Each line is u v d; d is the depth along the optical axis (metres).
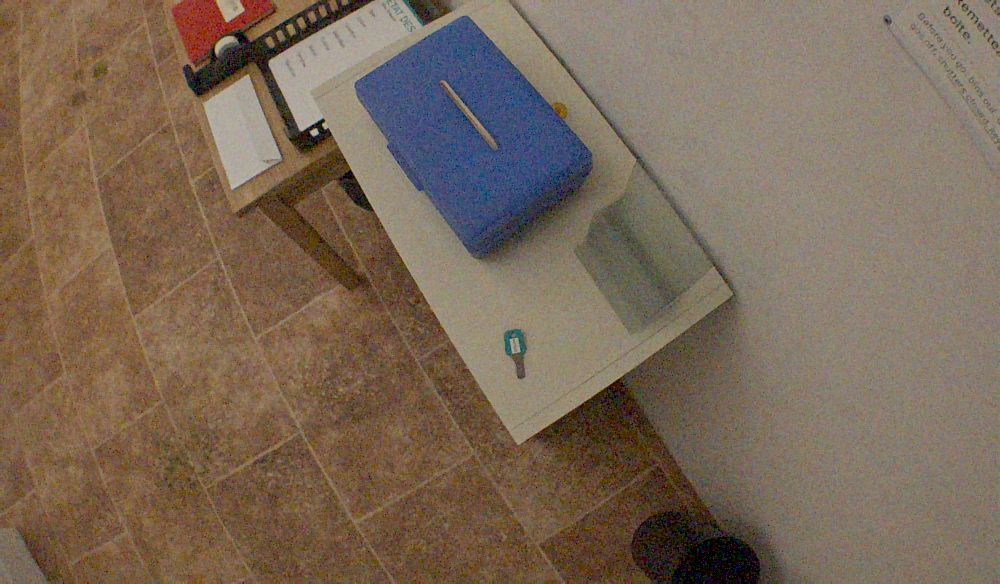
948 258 0.341
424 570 1.475
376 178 0.723
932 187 0.329
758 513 1.083
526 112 0.658
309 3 1.129
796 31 0.378
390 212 0.710
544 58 0.777
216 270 1.737
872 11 0.302
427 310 1.707
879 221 0.400
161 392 1.610
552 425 1.609
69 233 1.773
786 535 0.983
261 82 1.070
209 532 1.479
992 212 0.283
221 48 1.021
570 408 0.641
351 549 1.488
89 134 1.902
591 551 1.497
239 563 1.454
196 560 1.445
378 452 1.580
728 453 1.068
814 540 0.853
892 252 0.401
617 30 0.617
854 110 0.367
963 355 0.361
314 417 1.606
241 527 1.491
